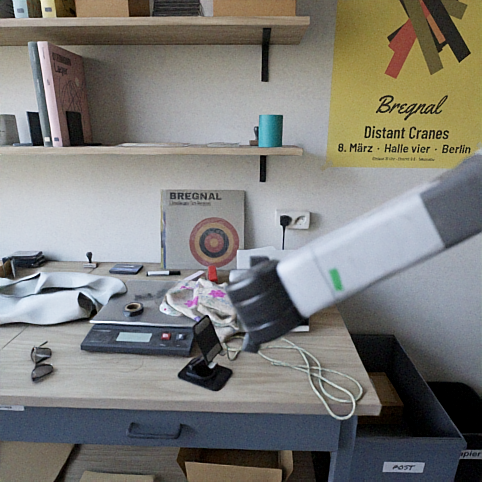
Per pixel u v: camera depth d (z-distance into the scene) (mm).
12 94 1274
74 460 1317
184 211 1364
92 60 1232
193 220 1367
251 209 1385
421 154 1301
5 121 1187
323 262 385
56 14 987
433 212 362
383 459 1003
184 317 943
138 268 1355
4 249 1467
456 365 1586
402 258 372
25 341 905
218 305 937
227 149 1079
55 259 1475
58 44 1198
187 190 1357
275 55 1212
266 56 1206
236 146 1123
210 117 1282
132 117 1289
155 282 1158
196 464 1077
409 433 1281
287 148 1074
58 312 976
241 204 1356
